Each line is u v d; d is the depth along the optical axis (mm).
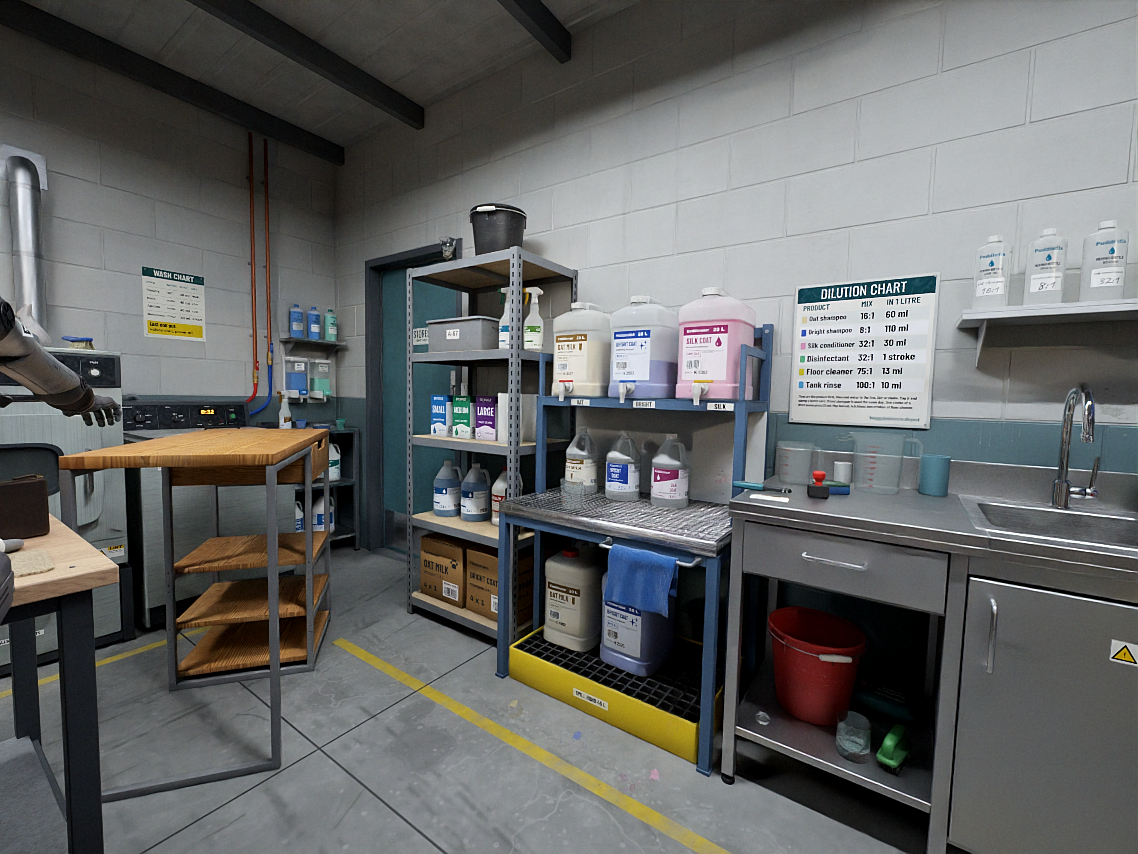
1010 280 1497
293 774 1471
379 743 1609
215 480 1875
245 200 3151
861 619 1766
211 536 2254
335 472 3472
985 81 1510
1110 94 1361
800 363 1839
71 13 2305
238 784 1430
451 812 1350
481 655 2163
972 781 1120
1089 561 989
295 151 3386
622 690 1721
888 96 1654
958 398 1581
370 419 3483
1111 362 1382
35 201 2335
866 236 1707
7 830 943
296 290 3443
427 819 1326
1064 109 1414
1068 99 1409
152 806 1348
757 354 1760
